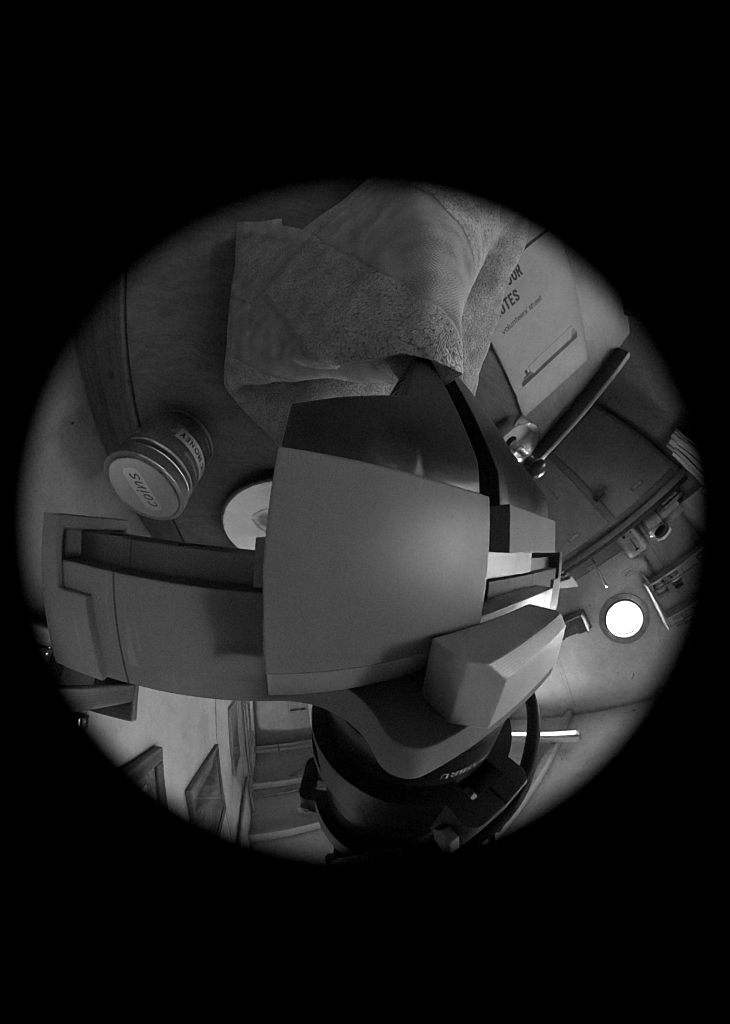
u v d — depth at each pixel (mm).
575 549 892
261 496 247
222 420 162
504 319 109
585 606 994
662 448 350
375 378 76
